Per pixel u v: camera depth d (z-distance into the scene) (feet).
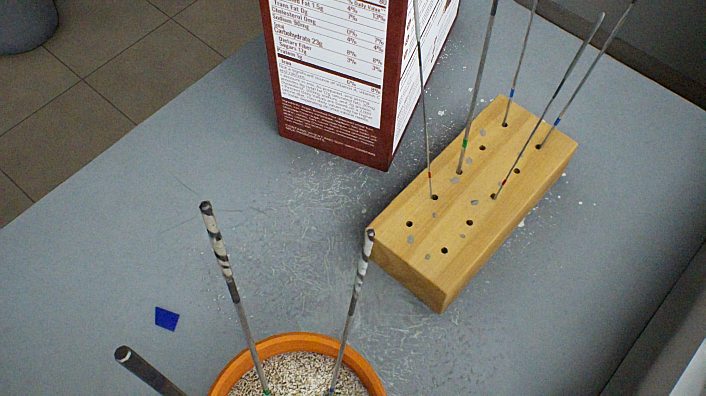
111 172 1.780
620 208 1.737
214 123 1.868
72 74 5.631
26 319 1.565
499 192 1.598
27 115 5.401
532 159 1.649
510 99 1.636
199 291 1.606
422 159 1.812
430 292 1.521
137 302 1.590
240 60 1.991
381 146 1.689
